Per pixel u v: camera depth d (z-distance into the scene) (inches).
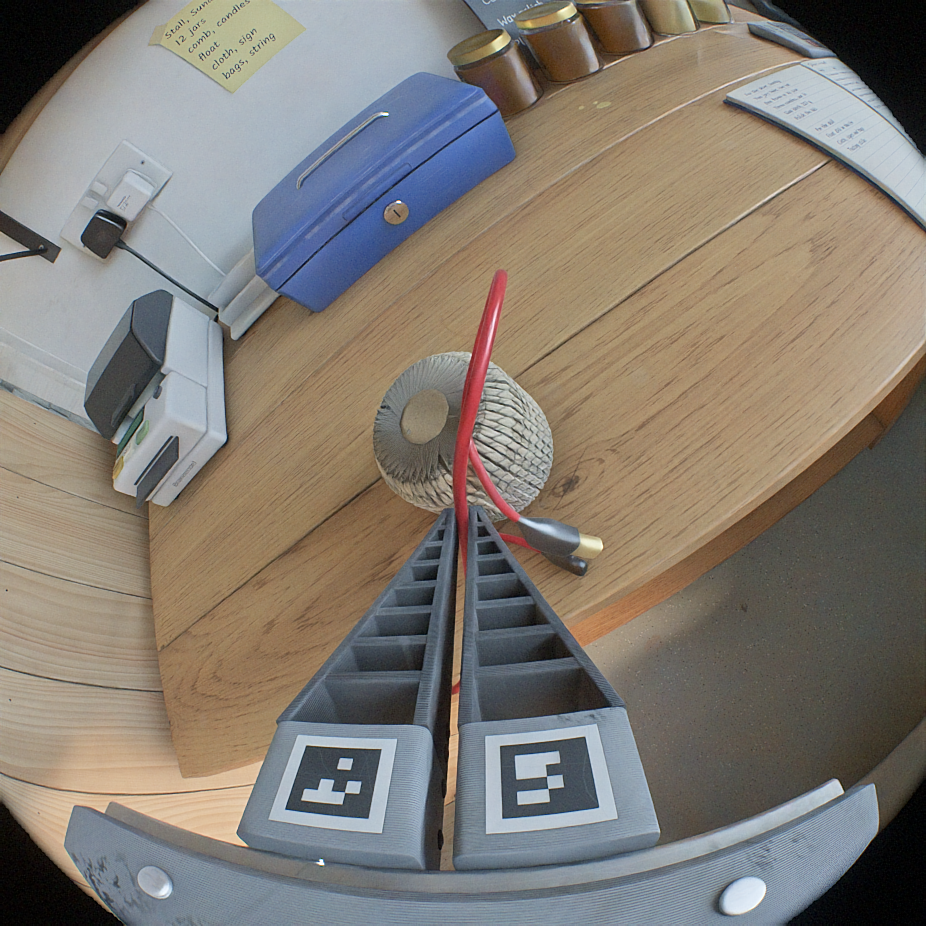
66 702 13.27
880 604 24.36
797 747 24.36
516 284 11.58
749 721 27.49
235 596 13.51
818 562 28.63
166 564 16.71
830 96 7.21
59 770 10.62
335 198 12.58
